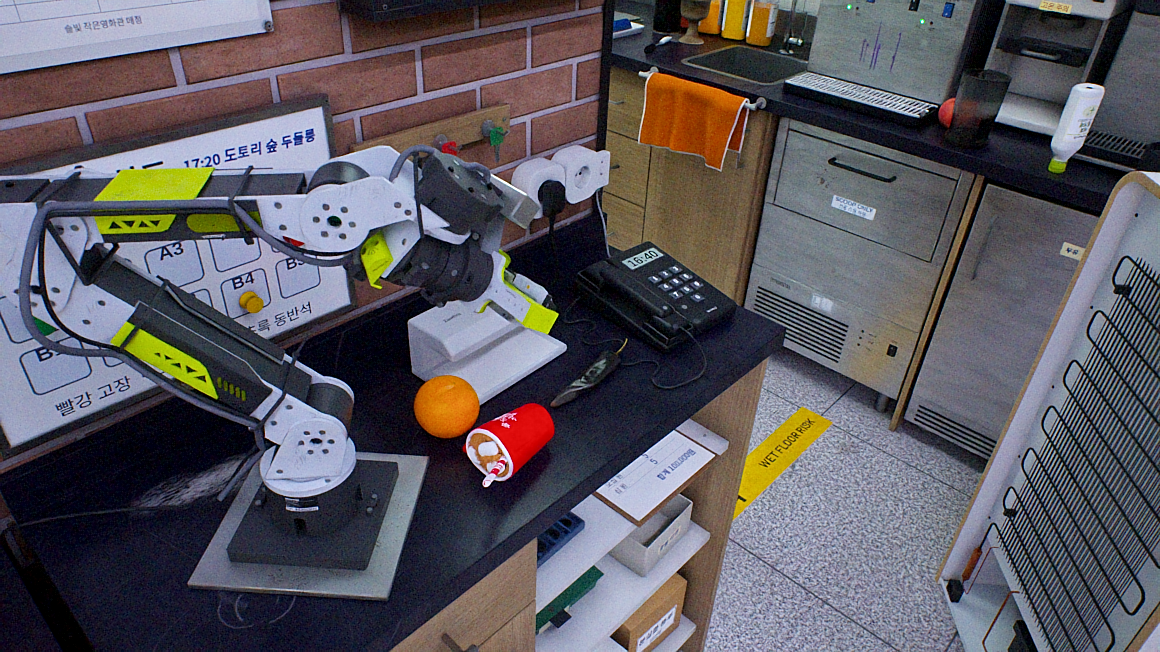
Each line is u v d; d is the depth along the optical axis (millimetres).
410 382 1060
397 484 890
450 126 1049
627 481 1277
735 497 1435
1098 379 1393
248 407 718
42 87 701
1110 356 1365
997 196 1918
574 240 1350
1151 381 1256
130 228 605
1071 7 1858
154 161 784
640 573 1412
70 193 615
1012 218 1914
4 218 593
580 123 1267
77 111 732
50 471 829
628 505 1233
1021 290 1965
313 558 782
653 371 1106
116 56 735
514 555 910
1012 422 1628
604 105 1288
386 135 989
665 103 2351
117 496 868
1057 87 2123
